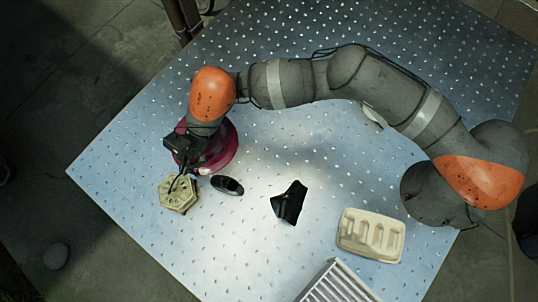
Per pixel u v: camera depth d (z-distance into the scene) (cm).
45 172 191.8
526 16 226.3
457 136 71.3
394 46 133.2
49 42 229.8
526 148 69.8
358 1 142.7
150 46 223.9
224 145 113.8
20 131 202.9
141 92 128.3
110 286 167.2
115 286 167.2
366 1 142.6
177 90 128.1
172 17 153.1
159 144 119.9
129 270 170.2
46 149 197.5
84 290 166.4
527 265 164.4
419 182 101.3
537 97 202.1
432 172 94.8
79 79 216.0
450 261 167.4
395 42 134.0
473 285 162.3
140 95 127.8
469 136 71.4
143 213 110.6
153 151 118.9
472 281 163.1
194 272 103.3
